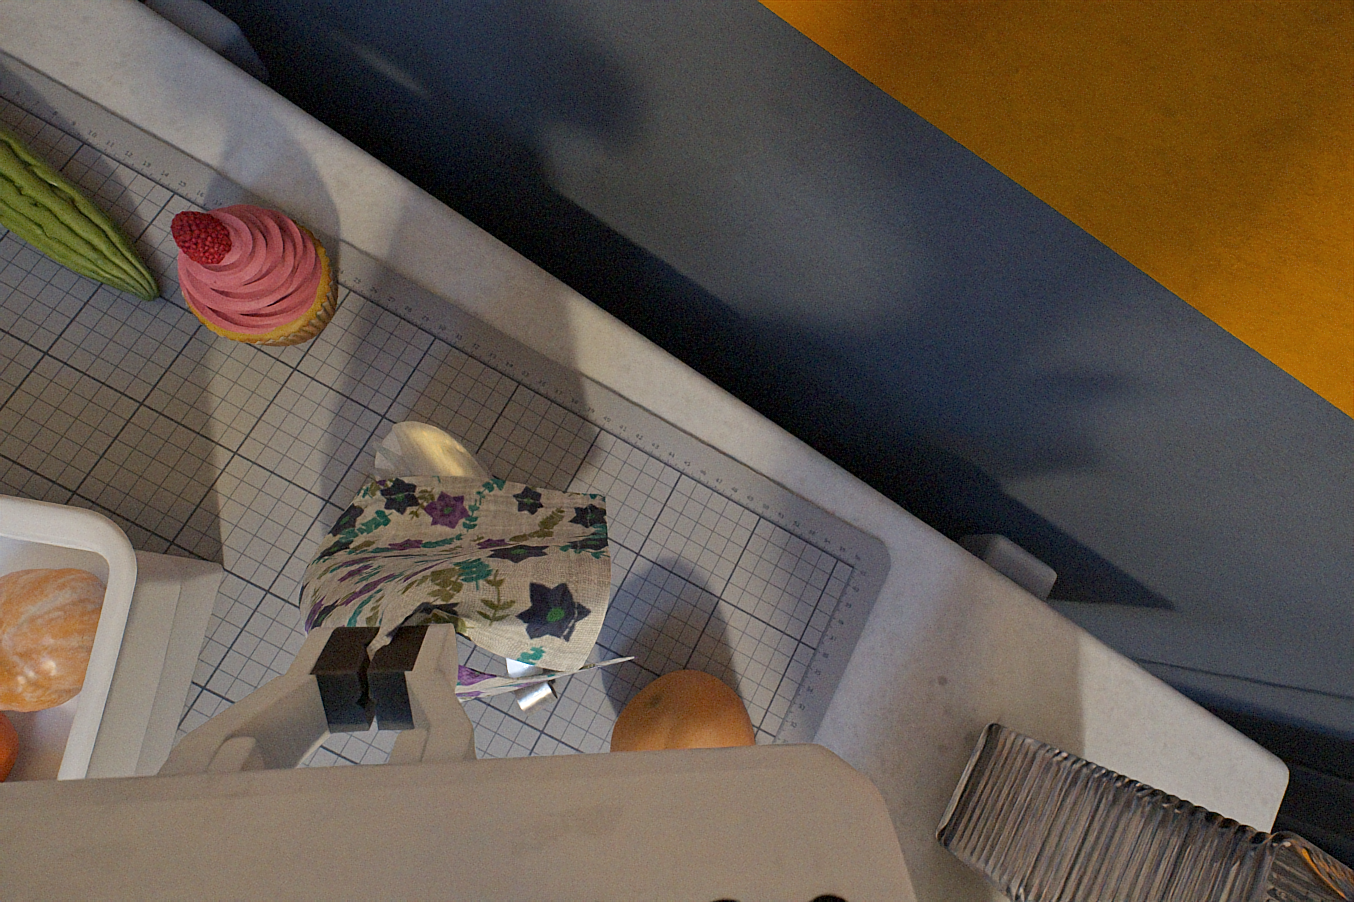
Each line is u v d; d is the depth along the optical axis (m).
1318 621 0.422
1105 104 0.217
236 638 0.329
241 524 0.337
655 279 0.528
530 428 0.367
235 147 0.367
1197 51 0.190
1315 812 0.581
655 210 0.435
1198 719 0.410
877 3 0.230
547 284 0.385
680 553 0.370
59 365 0.334
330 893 0.097
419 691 0.142
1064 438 0.401
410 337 0.364
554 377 0.374
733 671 0.365
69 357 0.335
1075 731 0.396
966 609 0.396
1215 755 0.408
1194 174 0.221
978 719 0.387
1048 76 0.219
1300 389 0.273
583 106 0.379
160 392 0.340
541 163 0.466
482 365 0.368
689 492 0.376
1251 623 0.475
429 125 0.513
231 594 0.331
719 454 0.383
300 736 0.145
